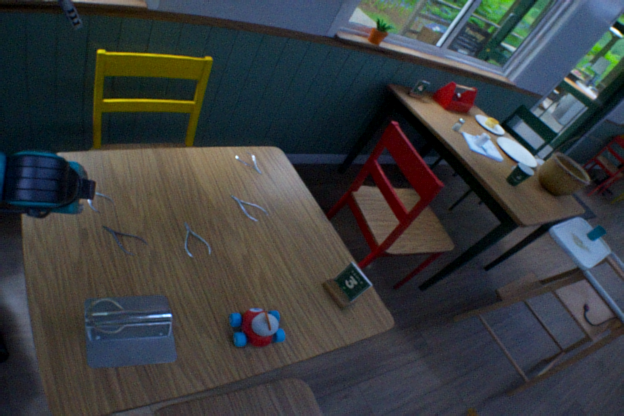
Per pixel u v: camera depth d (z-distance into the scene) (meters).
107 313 0.538
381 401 1.413
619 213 4.225
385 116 2.082
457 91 2.296
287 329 0.730
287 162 1.121
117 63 1.056
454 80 2.186
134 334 0.602
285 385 0.913
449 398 1.523
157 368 0.579
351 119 2.178
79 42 1.172
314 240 0.934
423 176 1.189
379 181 1.417
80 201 0.754
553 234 1.443
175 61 1.145
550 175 1.682
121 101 1.169
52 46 1.134
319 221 0.989
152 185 0.865
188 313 0.676
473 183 1.642
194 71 1.207
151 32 1.267
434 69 2.038
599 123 3.692
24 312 1.137
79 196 0.462
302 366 1.418
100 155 0.868
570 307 1.454
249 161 1.060
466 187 2.971
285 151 2.215
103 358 0.551
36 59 1.145
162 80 1.479
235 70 1.583
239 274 0.783
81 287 0.625
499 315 2.033
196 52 1.427
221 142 1.952
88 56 1.238
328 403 1.335
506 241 2.624
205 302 0.707
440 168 3.033
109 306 0.621
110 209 0.771
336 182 2.367
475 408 1.523
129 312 0.555
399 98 1.889
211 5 1.269
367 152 2.542
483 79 2.272
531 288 1.819
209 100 1.676
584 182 1.603
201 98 1.297
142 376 0.558
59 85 1.283
